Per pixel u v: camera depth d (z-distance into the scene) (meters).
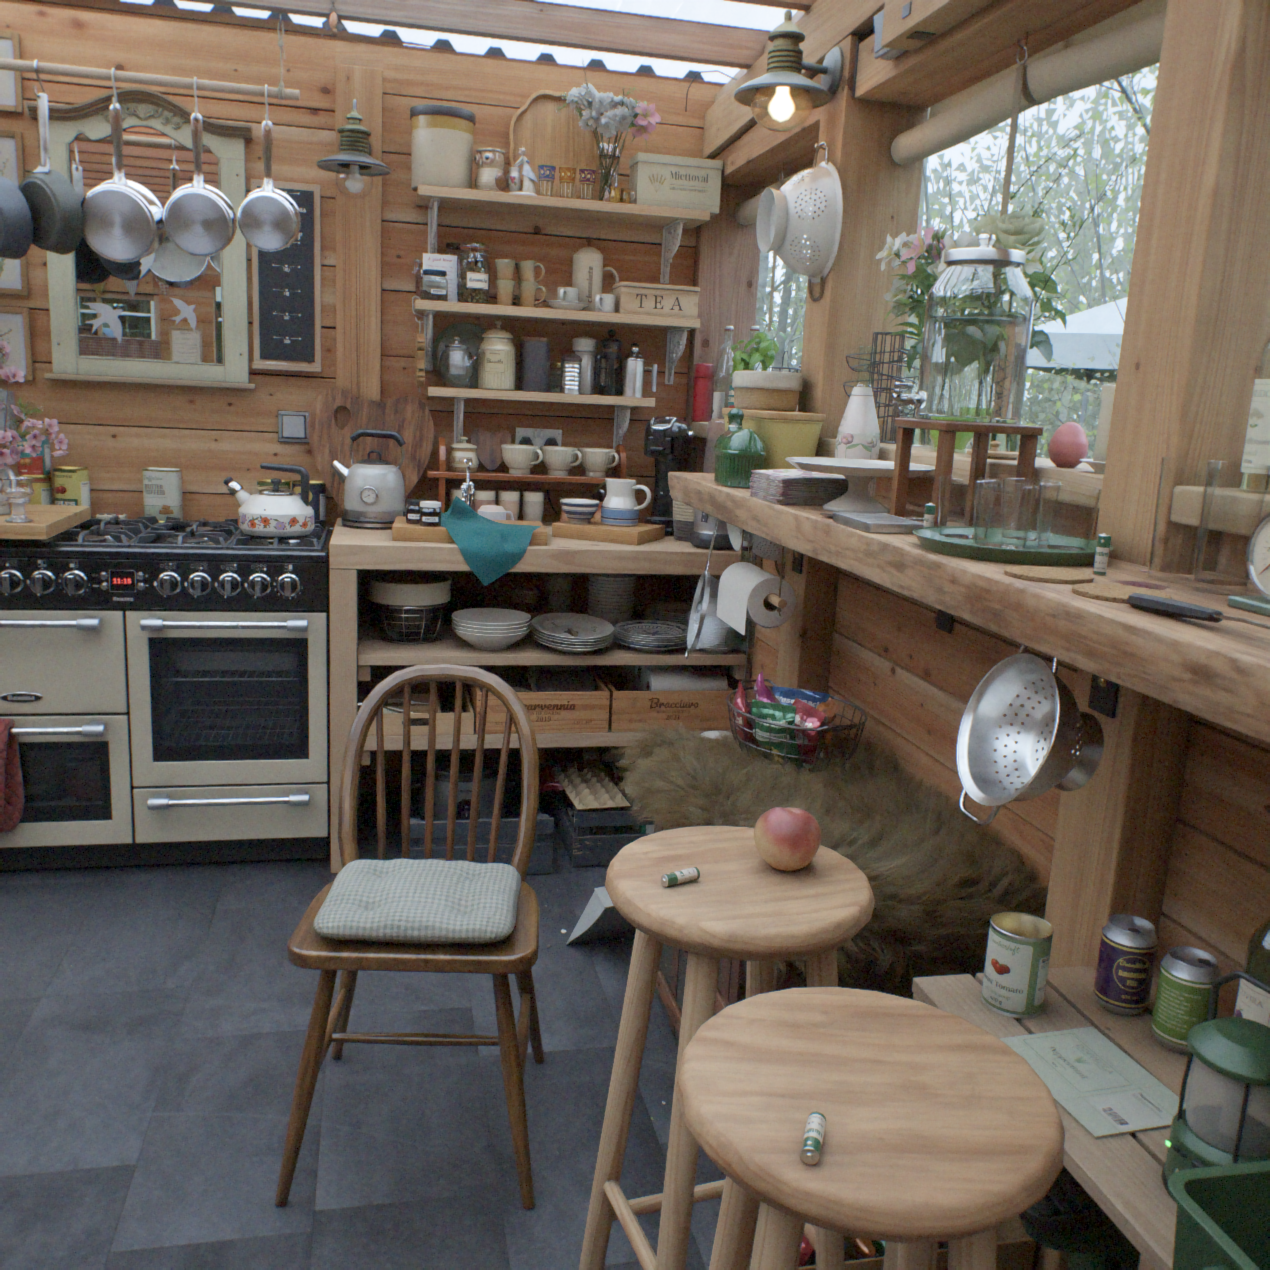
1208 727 1.518
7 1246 1.781
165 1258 1.774
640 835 3.322
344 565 3.005
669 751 2.389
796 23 2.782
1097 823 1.606
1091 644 1.152
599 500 3.612
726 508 2.387
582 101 3.315
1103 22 1.916
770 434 2.535
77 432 3.379
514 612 3.338
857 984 1.858
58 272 3.252
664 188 3.403
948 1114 0.945
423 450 3.519
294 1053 2.327
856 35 2.479
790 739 2.303
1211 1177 0.950
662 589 3.875
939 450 1.721
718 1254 1.116
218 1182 1.946
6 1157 1.979
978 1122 0.935
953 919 1.810
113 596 2.907
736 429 2.504
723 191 3.588
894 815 2.118
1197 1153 1.095
